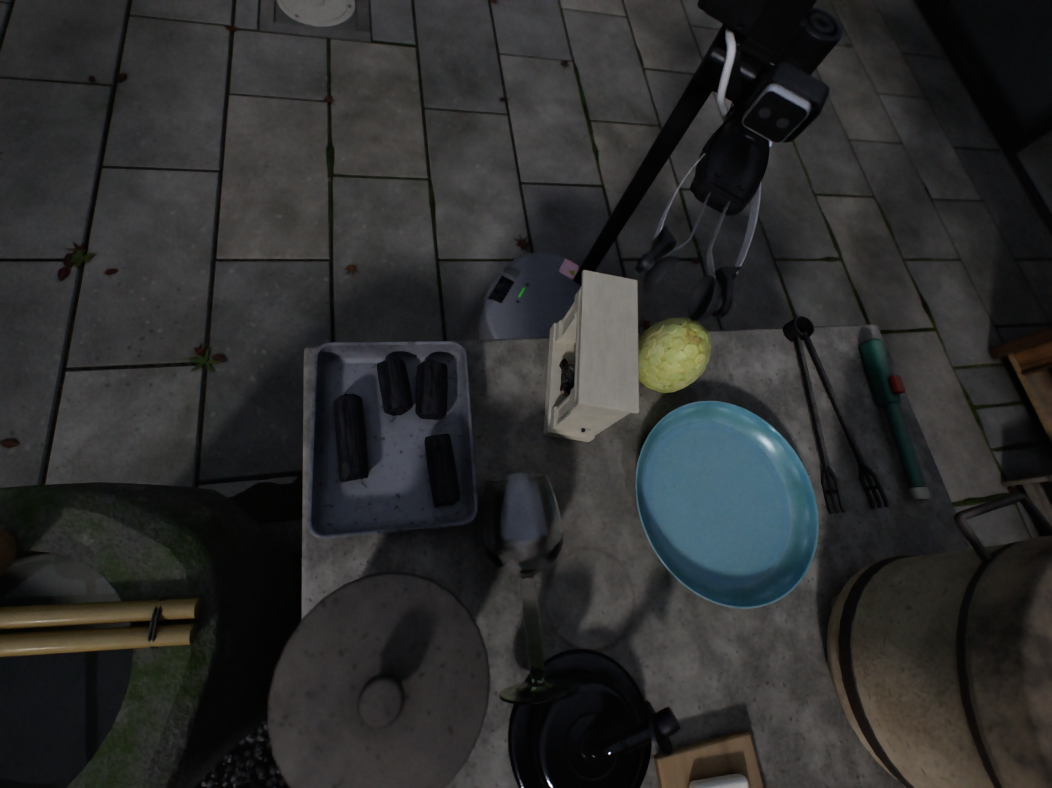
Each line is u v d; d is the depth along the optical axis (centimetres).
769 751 51.1
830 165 195.1
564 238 154.7
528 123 168.8
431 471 51.4
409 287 137.4
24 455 104.3
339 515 50.1
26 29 140.8
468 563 51.5
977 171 215.0
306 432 52.8
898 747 45.2
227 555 62.1
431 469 51.4
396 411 54.3
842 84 216.9
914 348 169.5
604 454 59.0
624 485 58.1
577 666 49.5
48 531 54.7
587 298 49.2
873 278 177.5
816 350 71.6
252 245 131.9
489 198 154.0
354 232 139.8
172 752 50.9
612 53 191.4
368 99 157.9
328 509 50.1
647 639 52.5
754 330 70.5
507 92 171.9
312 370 55.2
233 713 60.9
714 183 44.1
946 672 40.3
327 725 31.8
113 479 106.2
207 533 60.9
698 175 45.2
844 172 195.4
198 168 136.9
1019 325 185.7
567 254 152.7
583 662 49.8
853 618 51.5
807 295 167.7
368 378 55.8
